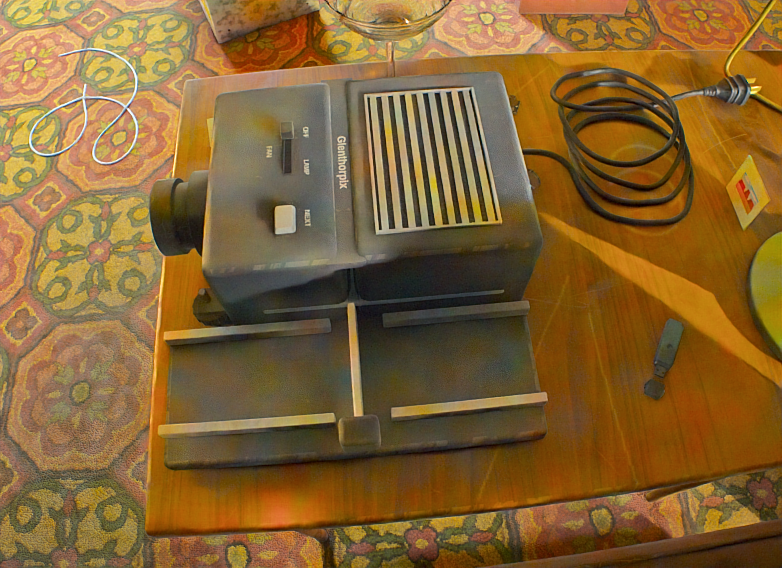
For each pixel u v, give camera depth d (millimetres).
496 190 418
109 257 1363
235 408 440
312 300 440
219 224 407
